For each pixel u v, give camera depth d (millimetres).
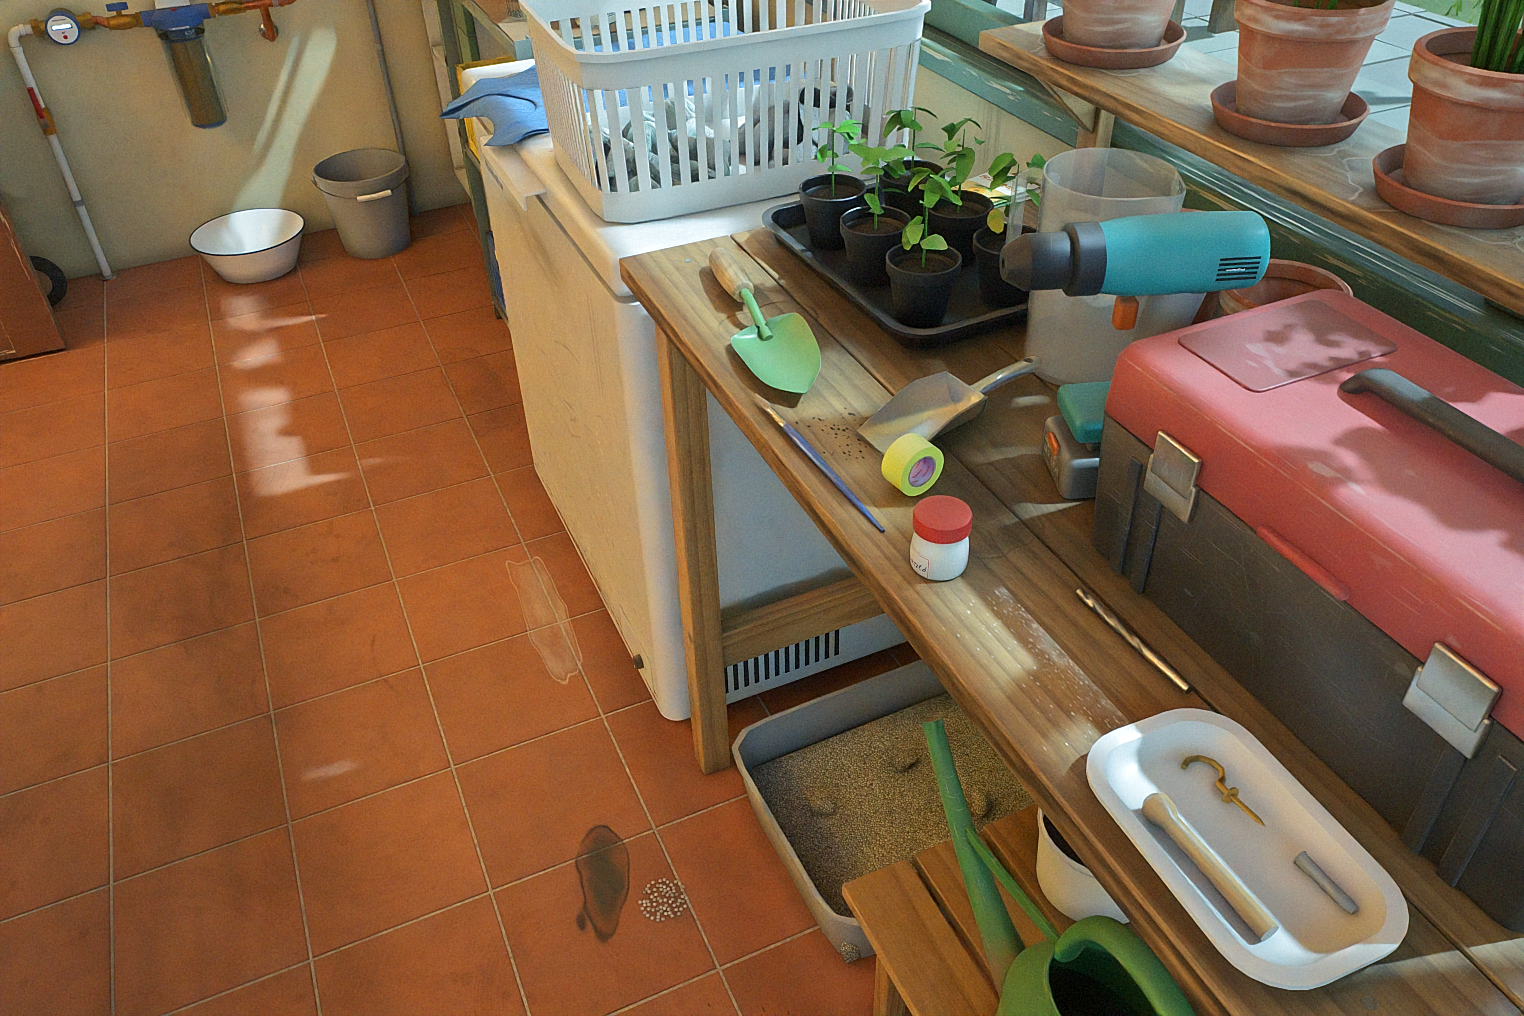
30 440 2635
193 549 2312
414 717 1948
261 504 2424
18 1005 1560
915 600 876
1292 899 666
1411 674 652
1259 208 1195
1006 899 1309
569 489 2096
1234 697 792
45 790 1846
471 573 2234
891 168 1215
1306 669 731
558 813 1786
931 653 846
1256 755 729
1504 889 639
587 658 2046
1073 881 1243
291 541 2325
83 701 1996
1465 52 878
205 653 2080
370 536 2331
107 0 2955
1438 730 638
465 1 2299
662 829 1757
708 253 1349
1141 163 1320
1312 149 976
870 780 1771
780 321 1186
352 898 1677
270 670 2043
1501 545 634
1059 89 1285
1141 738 745
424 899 1673
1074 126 1411
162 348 2951
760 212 1460
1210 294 1143
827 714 1826
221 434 2634
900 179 1357
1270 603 743
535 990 1559
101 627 2141
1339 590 677
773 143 1566
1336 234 1142
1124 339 1171
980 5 1615
